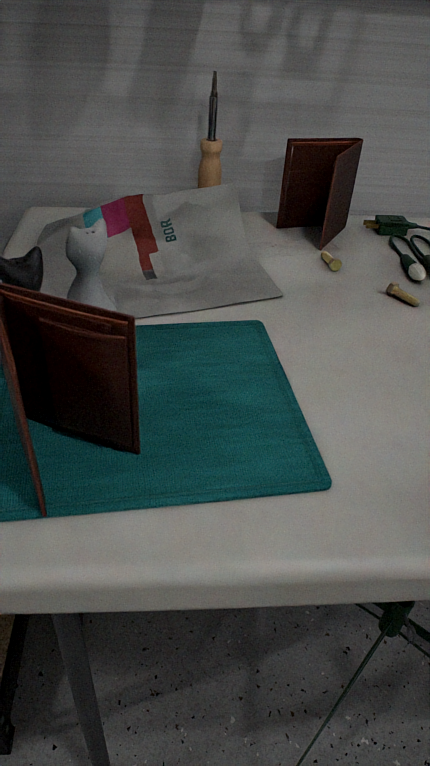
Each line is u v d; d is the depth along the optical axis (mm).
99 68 677
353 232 737
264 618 1083
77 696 604
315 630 1068
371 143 757
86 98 698
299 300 585
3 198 771
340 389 470
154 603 338
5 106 697
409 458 410
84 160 746
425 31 673
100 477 375
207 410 435
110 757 878
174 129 729
